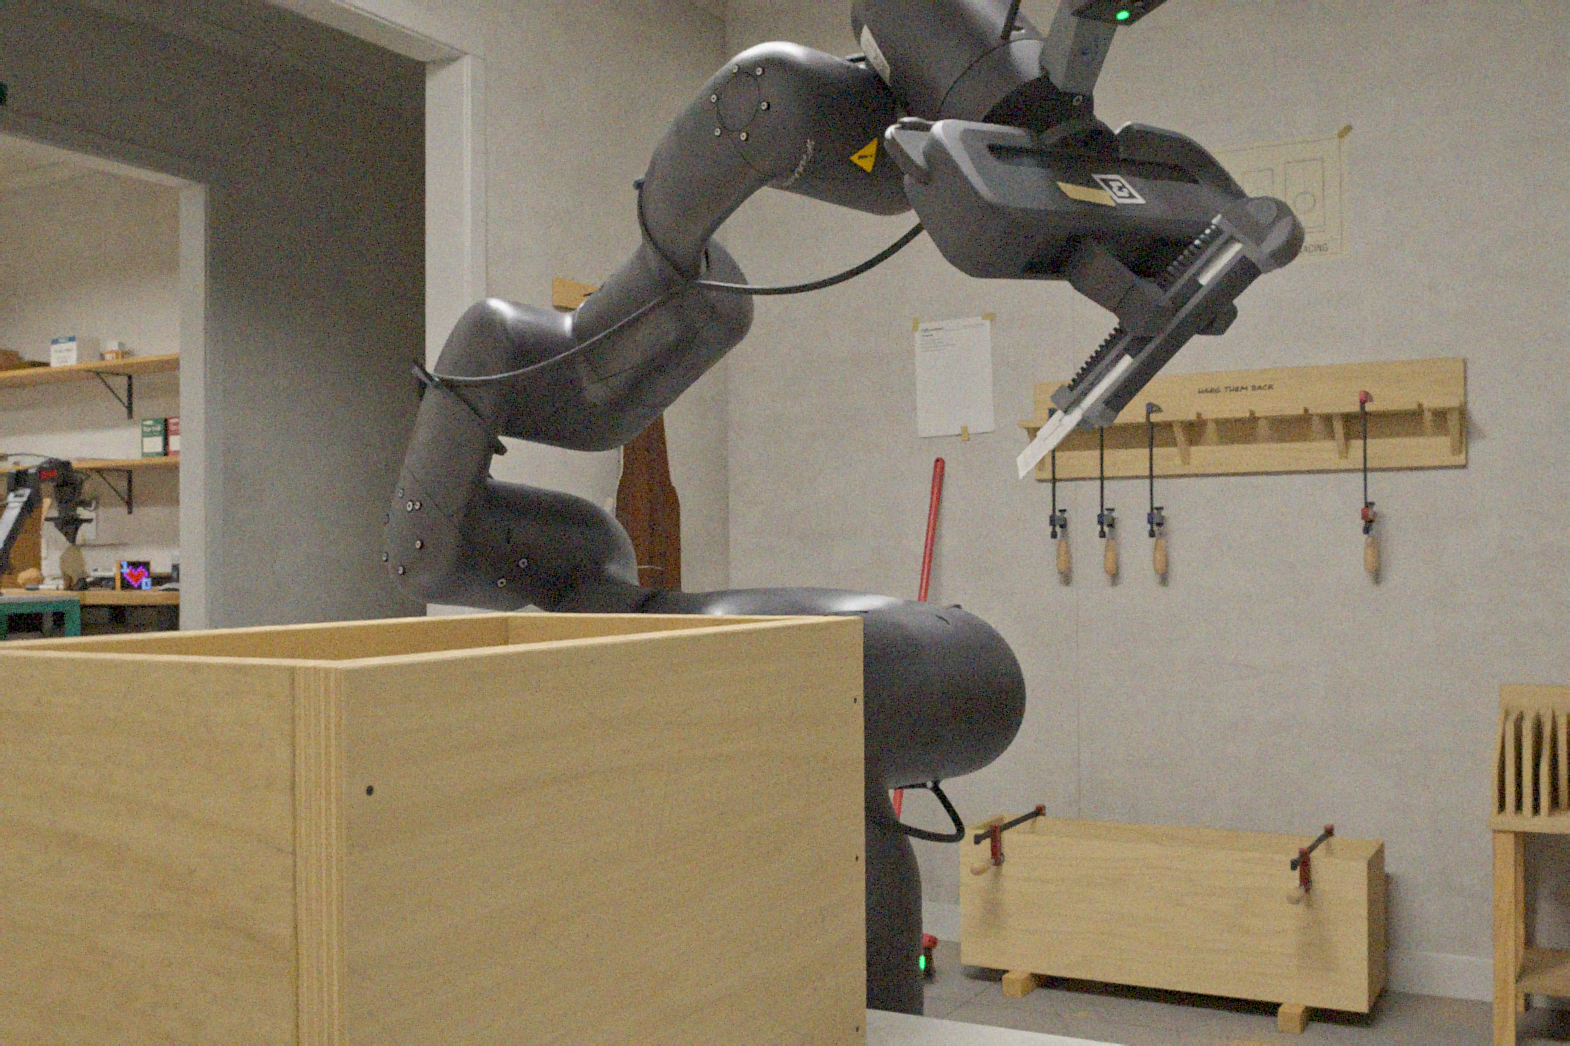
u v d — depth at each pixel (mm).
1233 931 3291
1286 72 3605
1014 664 843
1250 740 3631
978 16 763
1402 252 3478
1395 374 3465
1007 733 837
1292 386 3574
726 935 489
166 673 362
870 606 914
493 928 383
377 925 346
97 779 373
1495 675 3377
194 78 4453
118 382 5869
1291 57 3600
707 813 479
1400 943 3464
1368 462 3491
